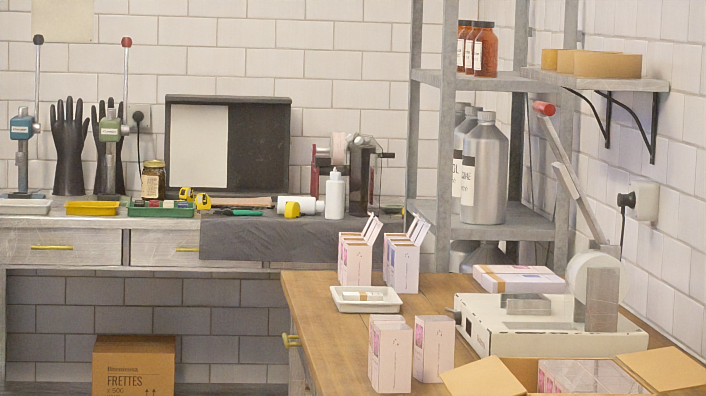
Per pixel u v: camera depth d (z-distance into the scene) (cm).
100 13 577.6
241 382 596.8
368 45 587.7
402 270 392.0
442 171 431.9
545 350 313.7
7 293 585.2
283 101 565.0
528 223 448.6
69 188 564.6
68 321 588.4
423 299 385.6
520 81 431.5
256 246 514.5
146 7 578.8
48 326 587.9
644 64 375.0
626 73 358.5
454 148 462.4
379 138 591.9
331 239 516.0
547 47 476.4
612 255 329.4
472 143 440.7
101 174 566.9
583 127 431.5
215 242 512.3
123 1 577.8
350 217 529.1
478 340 323.7
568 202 436.0
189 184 571.4
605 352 314.9
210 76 583.7
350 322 354.9
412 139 496.6
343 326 350.3
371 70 588.8
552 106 324.4
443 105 430.0
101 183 566.8
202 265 517.1
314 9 584.5
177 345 593.1
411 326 352.5
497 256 450.9
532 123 495.1
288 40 584.8
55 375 590.0
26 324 587.1
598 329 314.8
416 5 492.2
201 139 570.1
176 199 562.2
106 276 588.0
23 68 577.1
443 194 432.6
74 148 565.5
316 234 515.5
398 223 518.7
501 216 443.5
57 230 511.6
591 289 313.8
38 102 544.4
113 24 578.3
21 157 540.3
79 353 590.0
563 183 330.9
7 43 575.6
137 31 579.4
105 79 580.2
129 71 580.7
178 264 516.3
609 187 403.8
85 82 579.7
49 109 579.5
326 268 521.0
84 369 590.8
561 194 435.6
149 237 514.5
